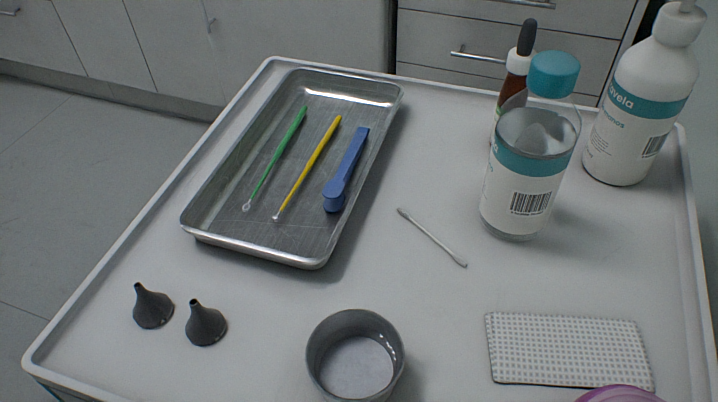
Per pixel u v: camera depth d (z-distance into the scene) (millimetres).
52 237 1517
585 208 436
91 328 375
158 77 1682
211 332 359
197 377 346
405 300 381
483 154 487
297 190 462
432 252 411
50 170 1718
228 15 1347
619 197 443
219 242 407
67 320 374
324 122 526
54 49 1777
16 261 1461
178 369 351
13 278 1421
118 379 347
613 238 414
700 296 362
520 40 409
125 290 396
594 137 442
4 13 1669
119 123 1878
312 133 515
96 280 395
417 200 449
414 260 406
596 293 380
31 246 1496
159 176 1679
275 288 393
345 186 456
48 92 2030
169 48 1569
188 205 421
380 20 1197
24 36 1786
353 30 1241
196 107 1821
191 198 461
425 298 382
